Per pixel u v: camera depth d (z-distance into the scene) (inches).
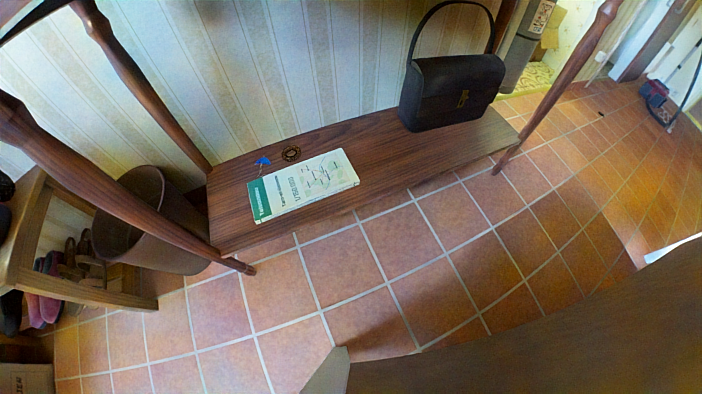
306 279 23.37
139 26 10.03
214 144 22.05
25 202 8.09
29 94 7.45
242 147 24.26
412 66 17.79
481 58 18.21
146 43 11.22
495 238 25.32
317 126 26.69
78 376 14.42
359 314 21.58
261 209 18.20
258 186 19.34
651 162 33.04
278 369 18.67
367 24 17.97
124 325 19.17
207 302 21.67
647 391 1.97
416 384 7.83
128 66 9.71
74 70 9.05
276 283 23.09
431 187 29.02
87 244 18.49
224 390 17.13
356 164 21.09
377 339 20.31
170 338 19.23
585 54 12.33
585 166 31.38
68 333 16.99
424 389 7.12
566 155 32.52
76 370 14.75
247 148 24.73
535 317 20.30
